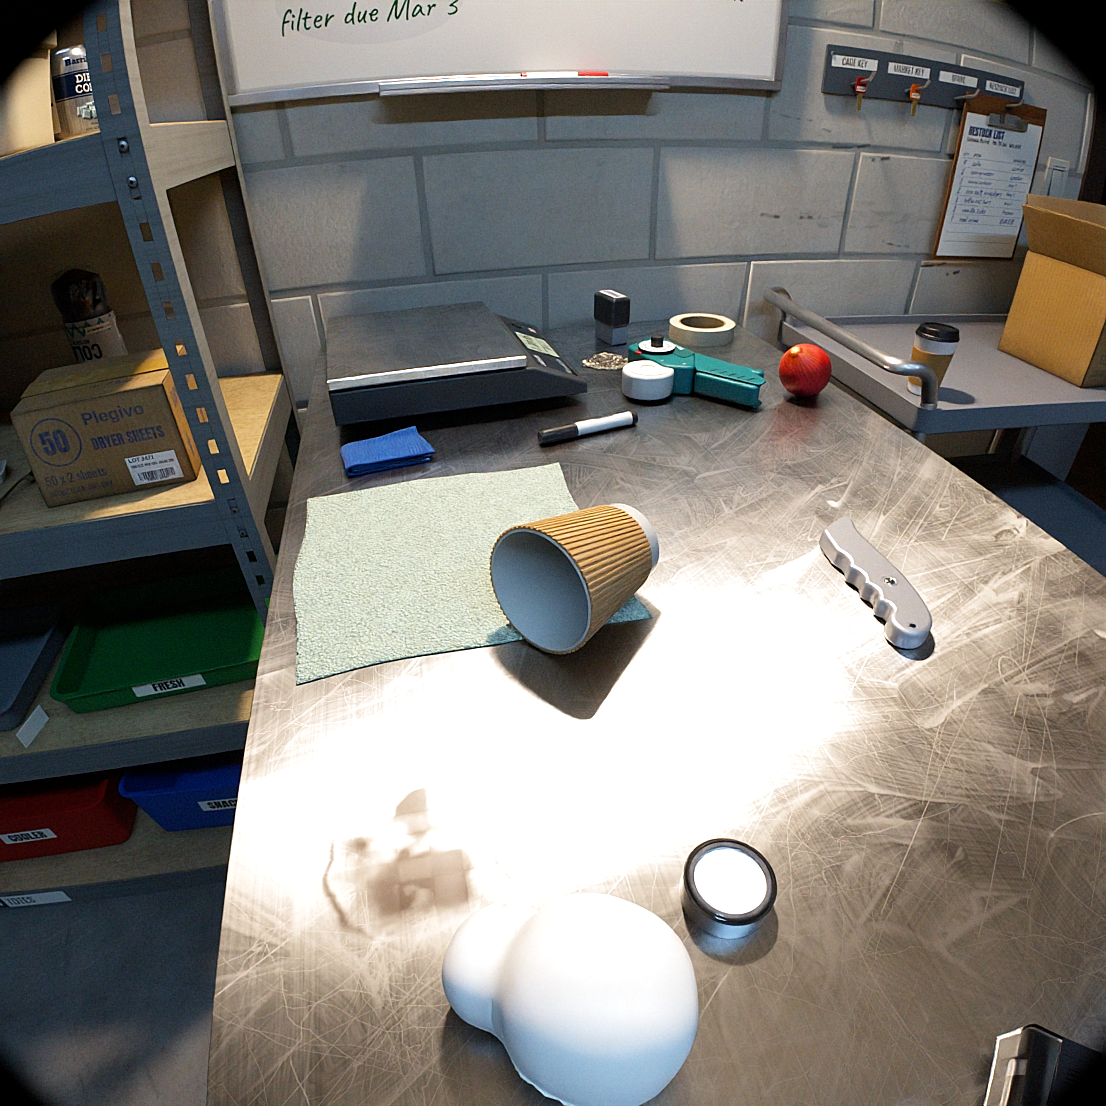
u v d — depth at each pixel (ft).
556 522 1.507
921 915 1.060
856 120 3.440
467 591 1.815
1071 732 1.356
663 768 1.335
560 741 1.396
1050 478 4.773
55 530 2.302
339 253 3.331
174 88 2.677
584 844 1.203
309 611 1.755
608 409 2.820
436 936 1.068
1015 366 3.580
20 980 3.440
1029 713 1.409
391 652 1.621
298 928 1.076
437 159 3.160
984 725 1.389
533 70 2.963
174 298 1.939
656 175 3.439
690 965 0.827
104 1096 2.966
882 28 3.132
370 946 1.053
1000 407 2.915
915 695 1.471
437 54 2.832
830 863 1.152
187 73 2.654
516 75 2.949
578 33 2.895
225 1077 0.878
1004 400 3.150
